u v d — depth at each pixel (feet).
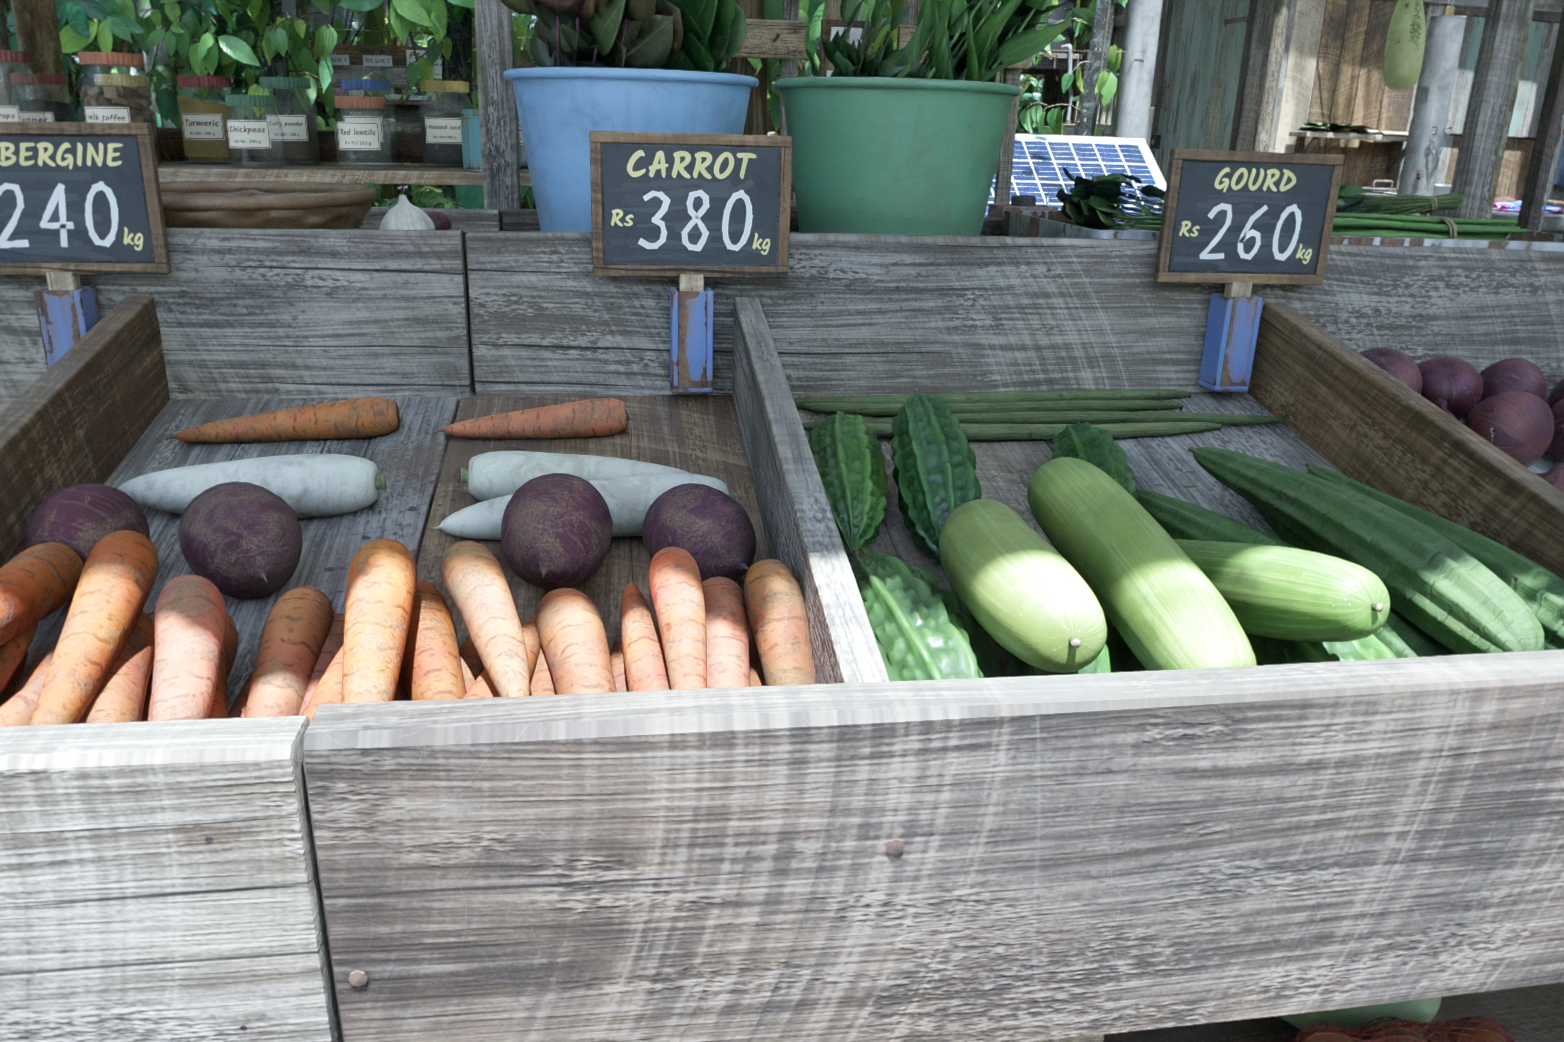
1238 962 1.570
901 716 1.359
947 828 1.419
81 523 1.932
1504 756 1.515
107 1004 1.334
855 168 3.084
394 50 24.371
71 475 2.258
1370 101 19.931
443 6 13.559
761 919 1.425
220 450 2.563
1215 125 21.743
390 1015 1.395
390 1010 1.392
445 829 1.317
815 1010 1.488
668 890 1.390
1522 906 1.617
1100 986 1.547
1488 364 3.275
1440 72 15.836
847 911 1.441
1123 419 2.921
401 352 2.821
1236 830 1.489
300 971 1.355
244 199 2.777
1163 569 1.721
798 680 1.756
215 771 1.252
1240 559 1.792
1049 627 1.550
